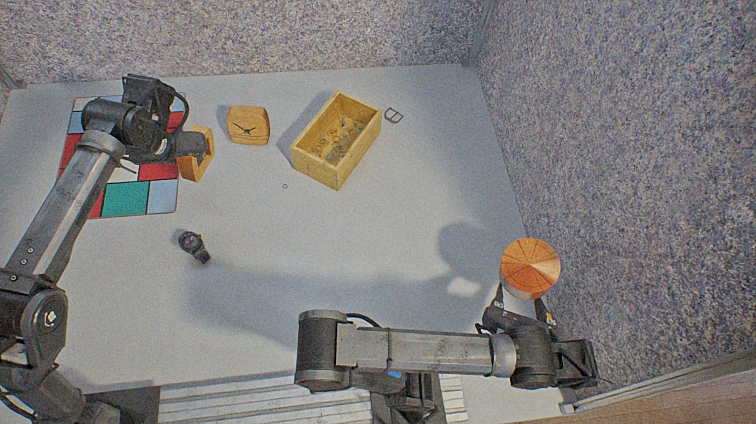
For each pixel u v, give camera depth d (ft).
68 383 2.145
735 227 1.834
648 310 2.377
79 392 2.250
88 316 3.248
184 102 2.469
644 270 2.382
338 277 3.485
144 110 2.218
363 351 1.829
